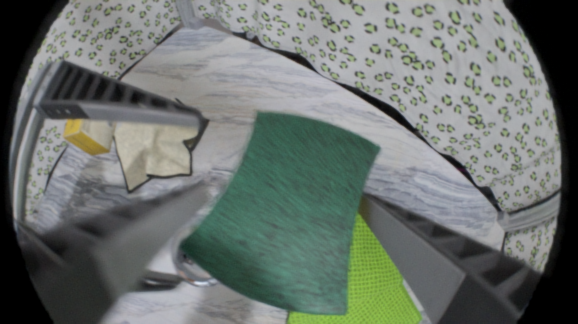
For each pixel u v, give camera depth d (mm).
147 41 377
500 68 150
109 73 346
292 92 373
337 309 60
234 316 249
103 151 302
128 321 223
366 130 357
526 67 100
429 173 338
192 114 88
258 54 403
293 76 387
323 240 73
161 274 68
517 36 80
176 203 65
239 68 387
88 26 209
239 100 361
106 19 240
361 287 254
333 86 385
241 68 387
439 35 204
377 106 523
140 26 330
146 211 56
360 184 85
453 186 334
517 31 72
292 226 76
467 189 334
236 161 323
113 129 324
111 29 271
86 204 279
